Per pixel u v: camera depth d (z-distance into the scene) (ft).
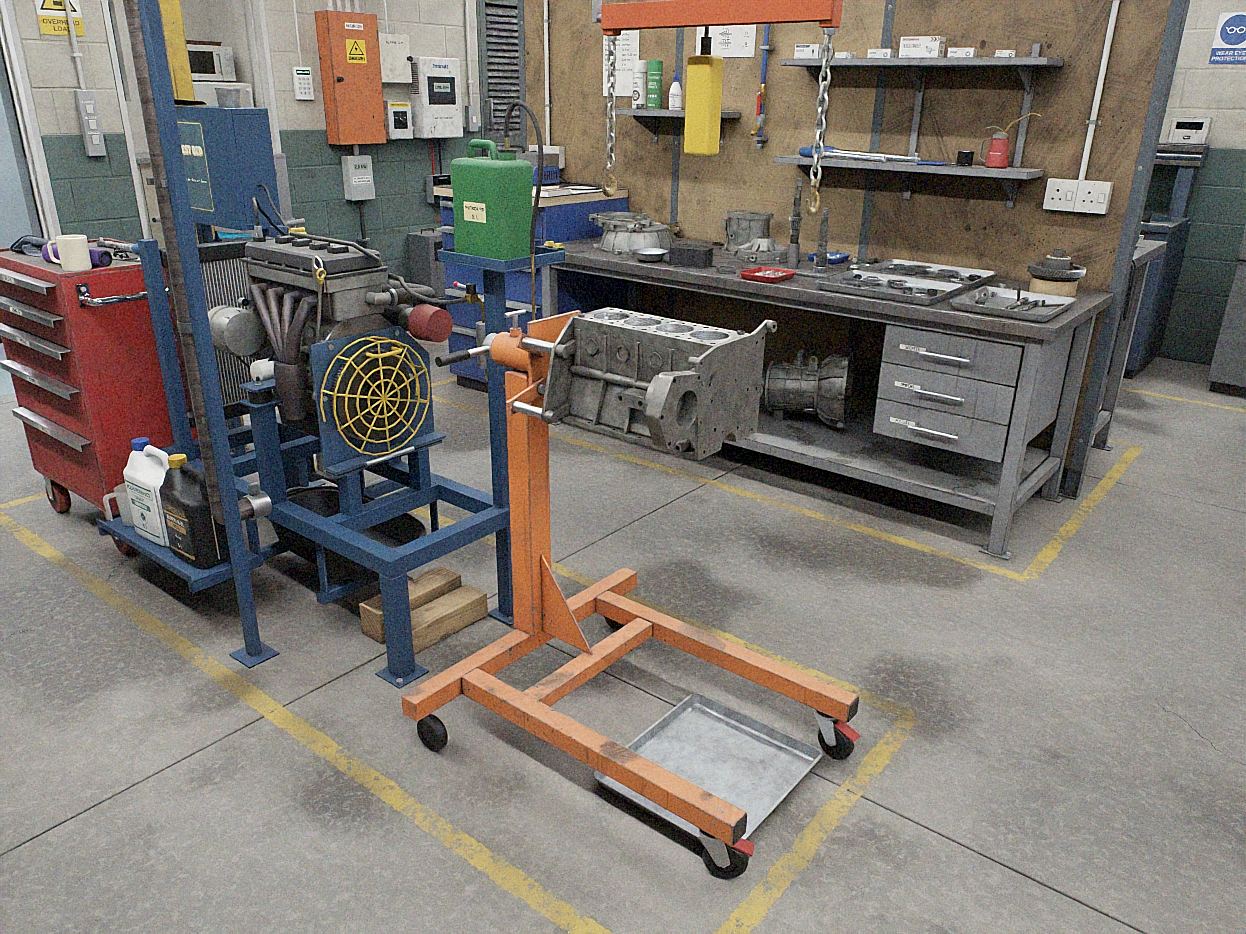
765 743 7.205
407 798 6.589
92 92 14.291
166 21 10.661
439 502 11.323
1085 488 12.083
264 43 16.318
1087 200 10.523
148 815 6.391
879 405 10.585
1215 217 17.153
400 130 18.581
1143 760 7.104
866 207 12.307
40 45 13.710
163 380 9.054
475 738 7.212
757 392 6.007
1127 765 7.048
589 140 14.844
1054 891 5.912
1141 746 7.258
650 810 6.389
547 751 7.085
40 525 10.546
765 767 6.948
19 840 6.158
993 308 9.444
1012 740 7.300
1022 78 10.374
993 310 9.455
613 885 5.897
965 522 11.048
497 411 8.106
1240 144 16.602
